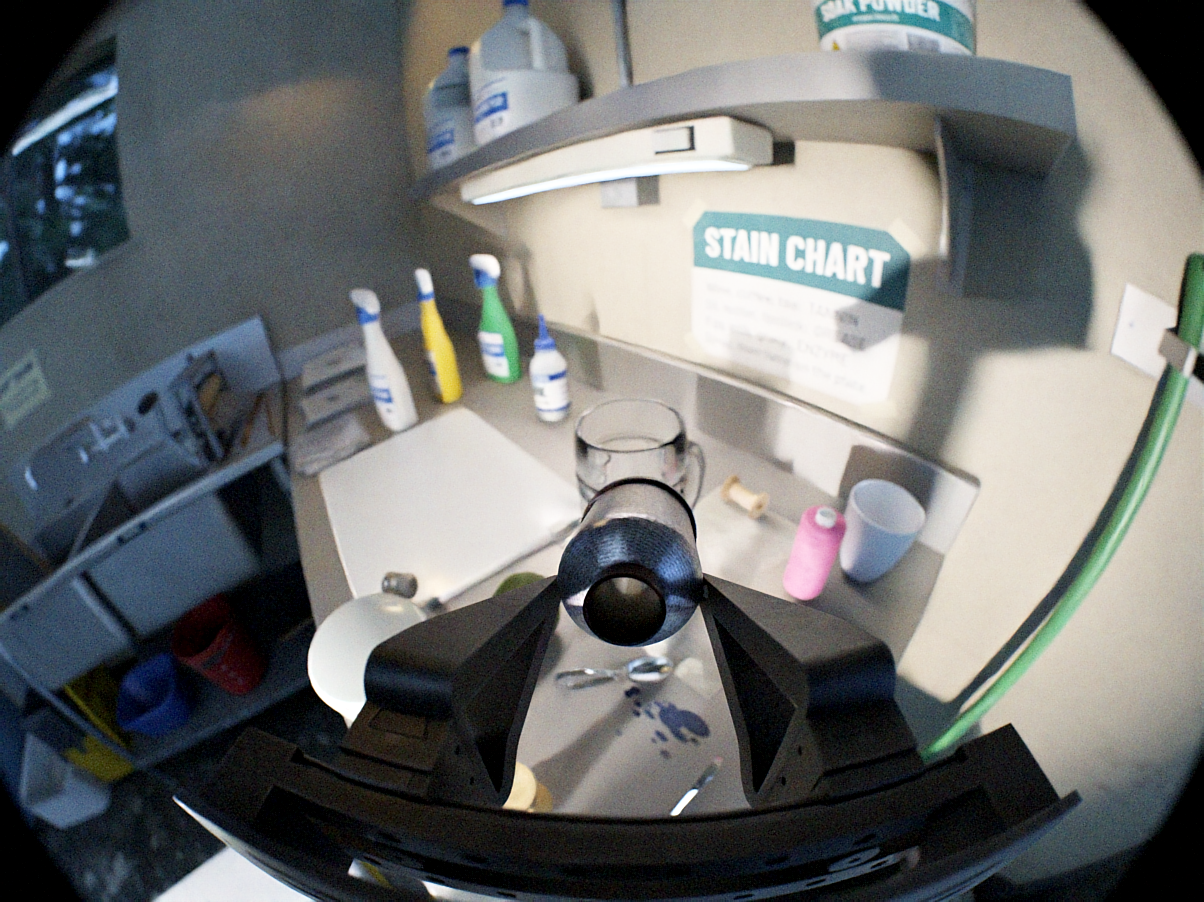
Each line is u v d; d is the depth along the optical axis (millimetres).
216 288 890
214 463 692
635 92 276
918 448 397
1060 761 255
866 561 344
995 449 315
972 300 282
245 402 1002
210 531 696
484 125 477
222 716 811
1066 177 142
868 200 321
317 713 1063
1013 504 311
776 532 453
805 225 392
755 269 474
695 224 508
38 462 529
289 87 721
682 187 493
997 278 250
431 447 653
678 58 376
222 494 720
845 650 64
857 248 358
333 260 1124
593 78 486
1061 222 169
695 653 342
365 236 1158
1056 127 75
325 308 1177
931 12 98
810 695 59
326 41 696
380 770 52
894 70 130
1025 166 156
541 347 650
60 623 398
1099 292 163
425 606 390
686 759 264
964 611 395
